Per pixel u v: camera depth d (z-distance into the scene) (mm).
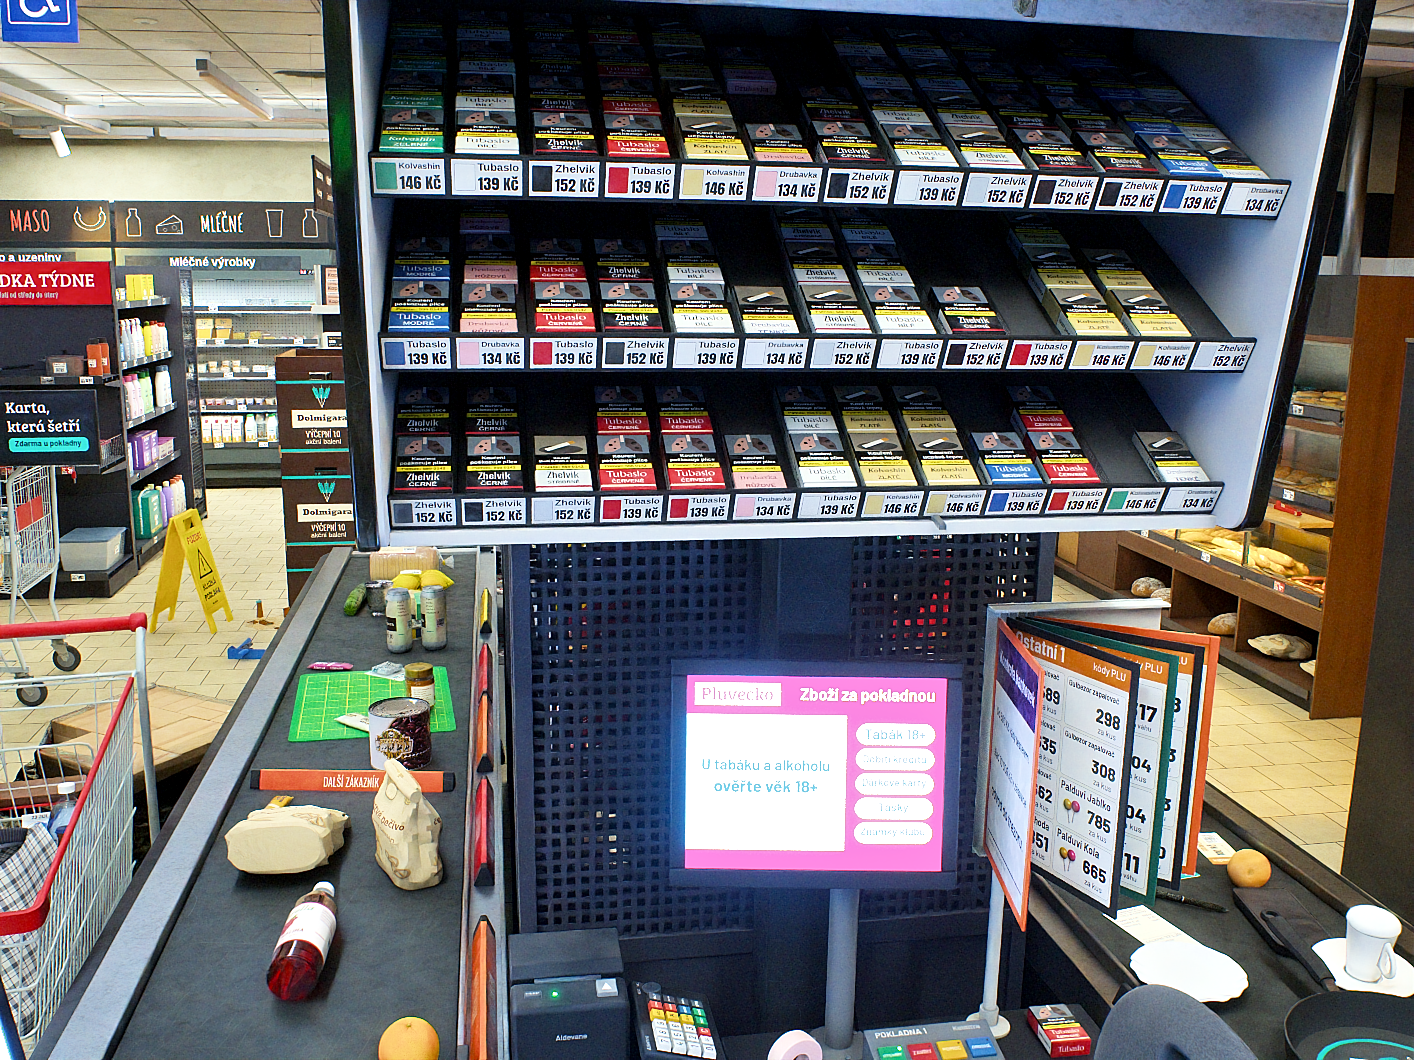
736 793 1536
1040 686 1374
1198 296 1382
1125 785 1428
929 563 1814
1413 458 3565
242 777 2507
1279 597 5531
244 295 10978
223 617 6716
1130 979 1789
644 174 1120
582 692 2004
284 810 2152
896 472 1304
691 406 1357
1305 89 1190
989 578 2046
